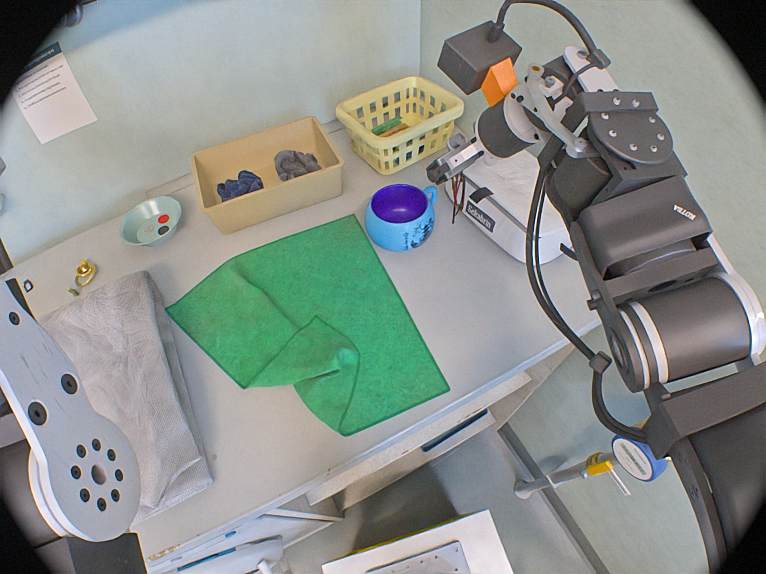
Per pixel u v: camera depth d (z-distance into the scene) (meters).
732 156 0.330
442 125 0.657
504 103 0.331
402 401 0.455
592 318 0.505
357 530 1.145
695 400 0.188
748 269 0.362
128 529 0.158
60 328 0.479
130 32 0.492
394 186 0.576
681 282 0.238
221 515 0.395
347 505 1.116
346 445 0.432
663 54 0.346
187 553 0.493
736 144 0.320
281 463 0.424
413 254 0.580
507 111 0.328
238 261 0.584
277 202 0.607
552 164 0.313
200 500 0.404
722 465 0.156
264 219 0.626
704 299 0.202
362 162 0.706
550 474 0.929
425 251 0.582
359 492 1.135
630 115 0.237
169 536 0.383
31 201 0.591
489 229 0.558
